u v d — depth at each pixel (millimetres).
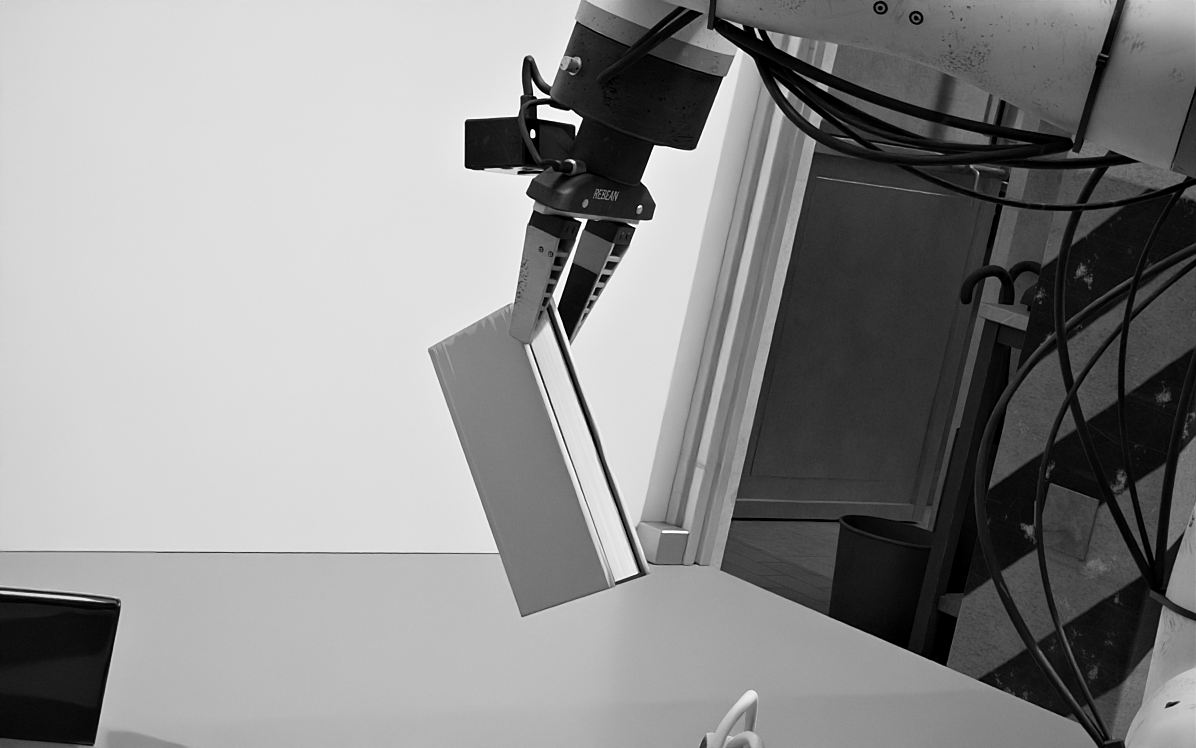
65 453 2527
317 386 2696
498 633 2592
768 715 2510
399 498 2799
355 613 2555
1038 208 1760
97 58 2447
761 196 2979
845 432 7615
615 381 2955
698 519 3030
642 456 3009
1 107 2398
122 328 2534
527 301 1888
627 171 1878
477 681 2420
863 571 6145
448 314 2782
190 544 2644
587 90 1847
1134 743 1740
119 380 2546
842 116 1702
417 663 2436
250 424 2655
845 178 7373
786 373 7407
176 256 2553
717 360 3024
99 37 2444
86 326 2508
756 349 3023
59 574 2475
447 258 2763
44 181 2443
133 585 2490
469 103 2733
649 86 1837
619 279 2922
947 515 5981
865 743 2487
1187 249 1865
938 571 5990
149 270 2538
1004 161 1745
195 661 2302
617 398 2963
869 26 1686
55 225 2461
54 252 2468
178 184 2535
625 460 2994
